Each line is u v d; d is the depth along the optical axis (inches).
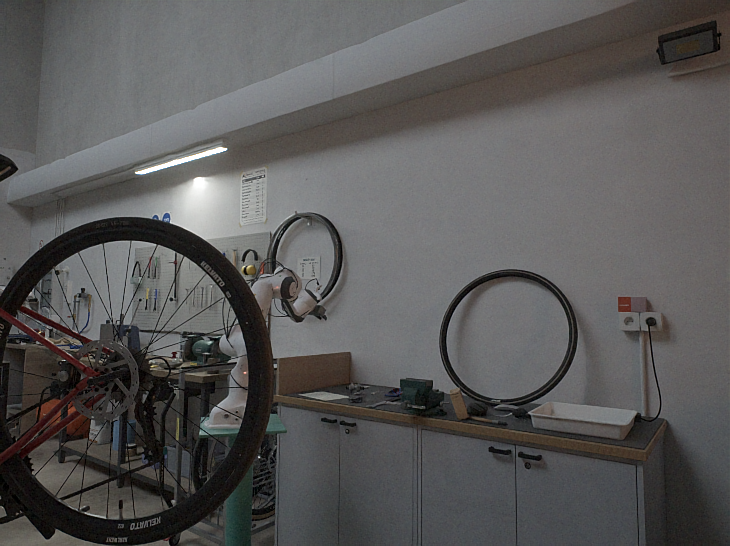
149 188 185.47
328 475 95.11
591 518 67.75
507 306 101.62
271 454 109.58
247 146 153.74
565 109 97.51
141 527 39.42
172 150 158.92
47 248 42.80
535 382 97.24
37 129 251.99
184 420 158.88
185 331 154.21
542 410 81.25
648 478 67.88
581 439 69.45
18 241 243.54
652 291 86.55
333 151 132.63
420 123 117.08
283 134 143.24
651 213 87.48
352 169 128.32
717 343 80.61
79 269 214.17
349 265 126.70
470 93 109.93
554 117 98.67
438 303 110.97
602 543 66.75
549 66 99.97
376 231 122.43
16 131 244.74
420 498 83.19
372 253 122.68
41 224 240.91
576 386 92.77
